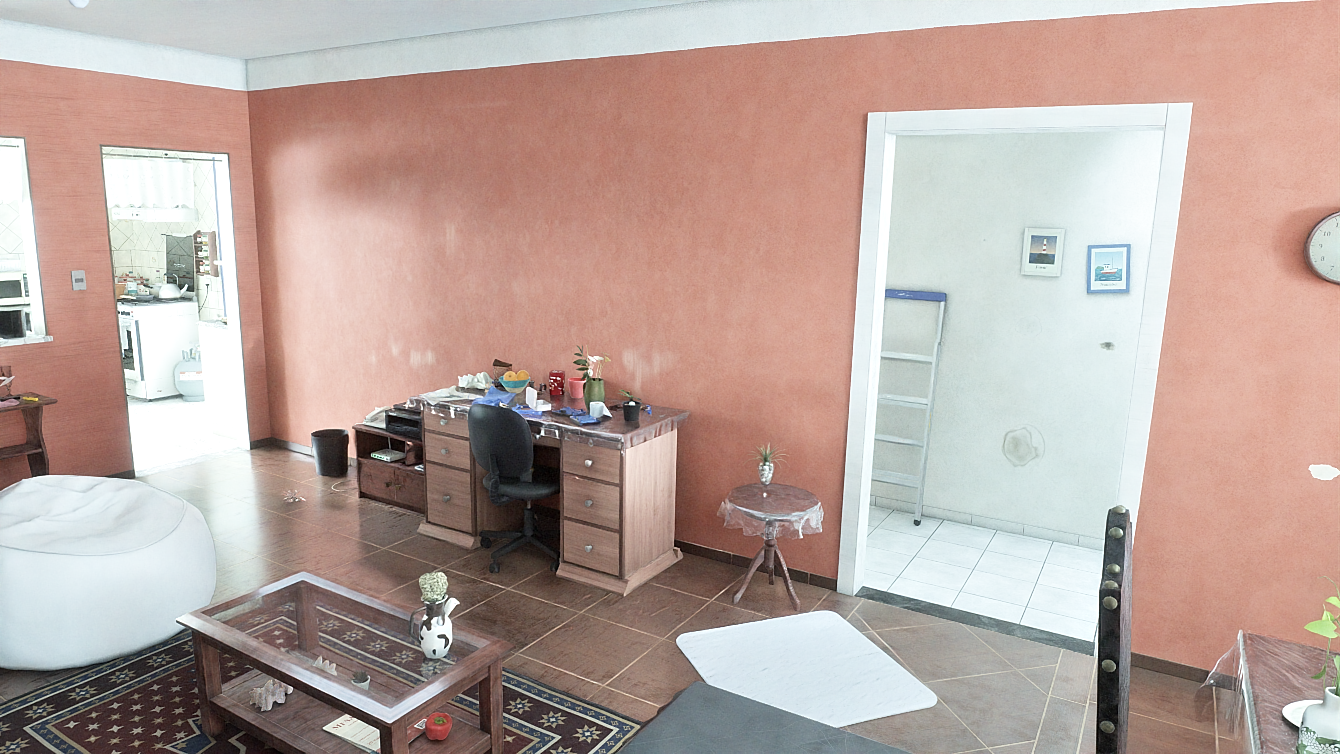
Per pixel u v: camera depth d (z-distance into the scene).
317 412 5.904
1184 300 3.107
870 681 3.237
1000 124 3.332
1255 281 2.983
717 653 3.423
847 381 3.845
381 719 2.227
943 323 4.852
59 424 4.998
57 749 2.703
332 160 5.411
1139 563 3.328
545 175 4.545
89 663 3.182
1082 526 4.632
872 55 3.555
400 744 2.294
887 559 4.430
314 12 4.286
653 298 4.313
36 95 4.684
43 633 3.069
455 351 5.105
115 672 3.164
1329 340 2.896
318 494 5.213
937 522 4.983
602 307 4.488
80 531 3.399
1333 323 2.883
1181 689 3.231
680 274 4.209
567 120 4.414
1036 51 3.231
